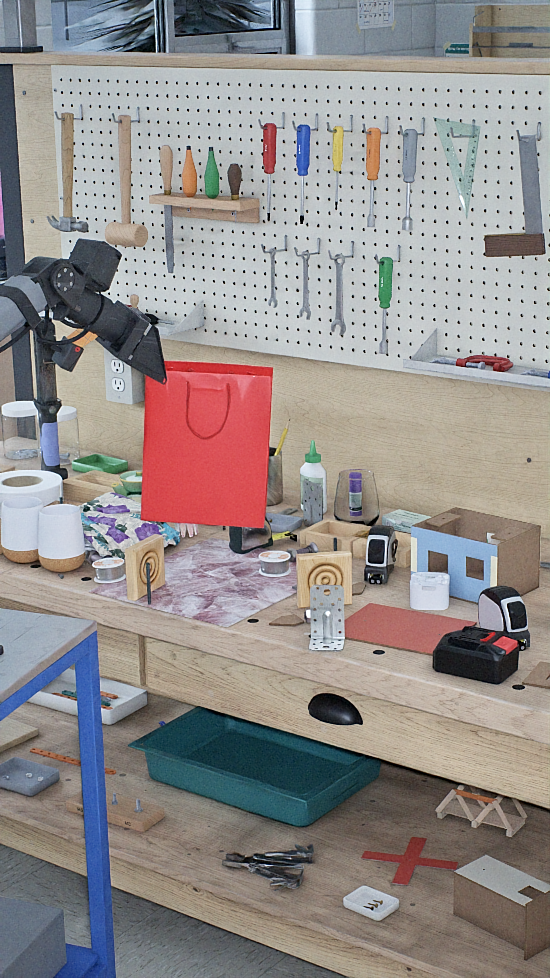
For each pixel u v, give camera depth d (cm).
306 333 329.5
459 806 319.9
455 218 303.7
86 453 373.1
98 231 354.7
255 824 317.8
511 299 301.1
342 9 748.9
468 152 298.9
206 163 333.6
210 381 272.2
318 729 273.2
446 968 271.0
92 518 309.5
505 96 292.1
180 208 338.6
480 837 311.3
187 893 302.6
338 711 267.2
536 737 241.8
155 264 347.7
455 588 282.6
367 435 330.7
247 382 272.3
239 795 322.1
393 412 325.8
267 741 350.7
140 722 361.8
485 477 317.1
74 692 376.9
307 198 322.1
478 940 278.5
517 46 767.4
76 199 356.1
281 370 339.2
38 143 362.7
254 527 305.7
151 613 281.1
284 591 287.5
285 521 323.0
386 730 265.0
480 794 327.3
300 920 286.6
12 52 363.1
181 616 278.1
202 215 335.8
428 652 260.4
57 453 346.3
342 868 301.6
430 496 325.5
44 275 254.2
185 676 287.9
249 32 719.3
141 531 307.2
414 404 322.5
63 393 376.7
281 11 736.1
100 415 371.7
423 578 281.1
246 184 329.2
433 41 812.0
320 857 305.5
